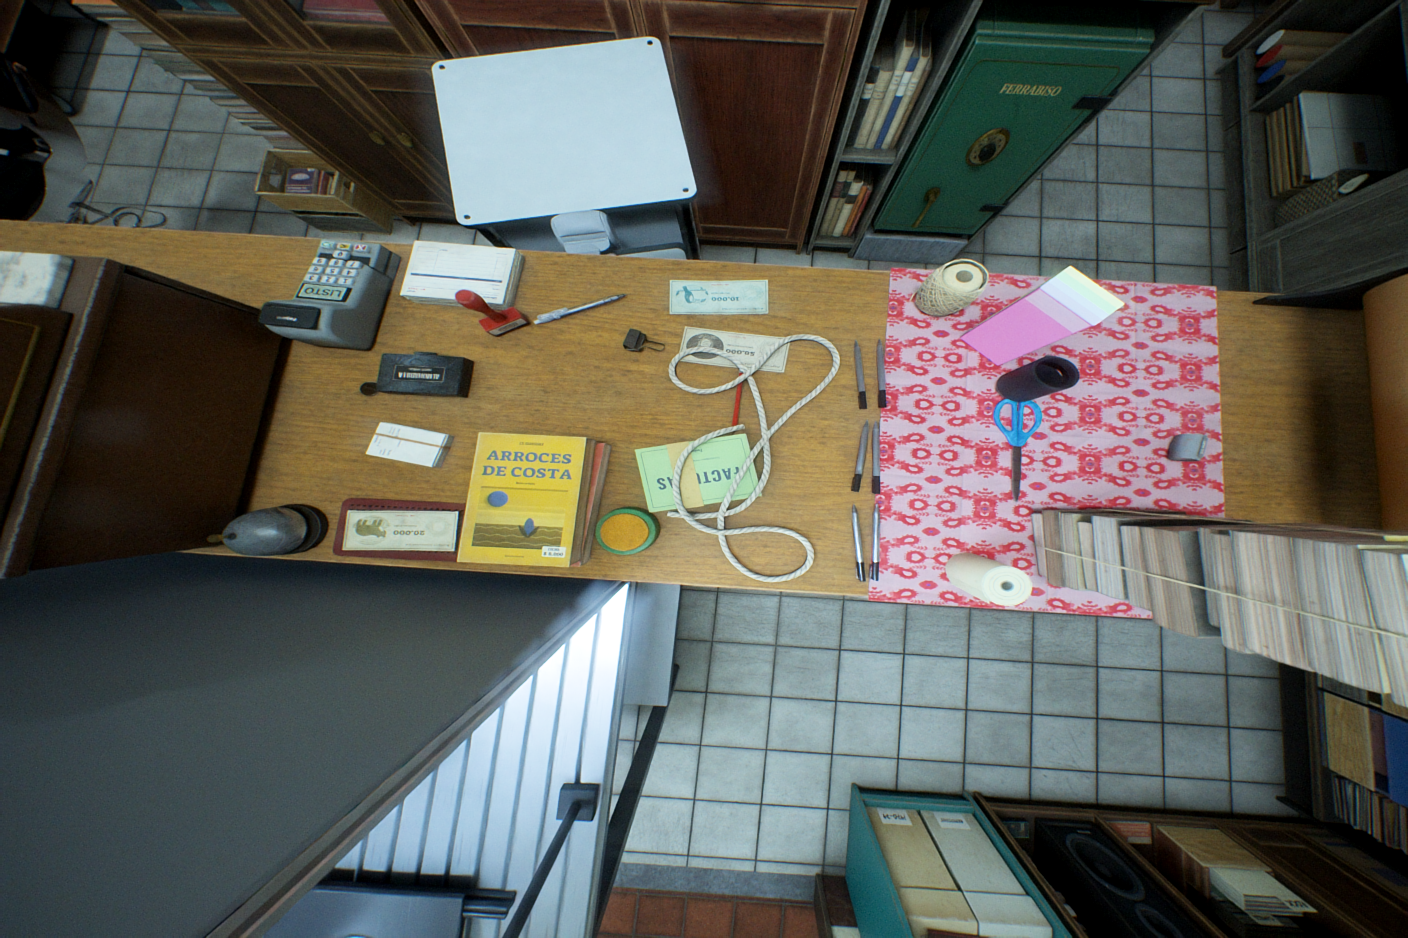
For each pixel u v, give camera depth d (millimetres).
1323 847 1105
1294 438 407
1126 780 1236
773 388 414
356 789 149
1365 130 1292
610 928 1187
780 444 406
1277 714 1260
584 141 533
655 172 528
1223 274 1441
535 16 727
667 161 530
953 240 1302
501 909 452
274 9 764
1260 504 399
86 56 1553
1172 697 1266
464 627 298
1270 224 1365
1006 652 1283
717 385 414
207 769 155
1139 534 290
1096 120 1518
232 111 1183
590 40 767
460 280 409
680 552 393
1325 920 941
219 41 831
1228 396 413
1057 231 1462
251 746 168
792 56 773
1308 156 1288
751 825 1221
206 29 809
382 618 307
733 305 424
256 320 385
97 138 1509
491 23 744
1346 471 403
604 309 424
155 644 248
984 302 424
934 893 929
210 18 787
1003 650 1283
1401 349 332
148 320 317
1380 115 1299
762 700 1265
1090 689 1269
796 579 390
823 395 413
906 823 1119
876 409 411
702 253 1451
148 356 319
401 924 445
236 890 113
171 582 361
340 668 232
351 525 389
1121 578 301
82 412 290
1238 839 1114
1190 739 1251
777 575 391
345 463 404
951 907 900
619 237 599
